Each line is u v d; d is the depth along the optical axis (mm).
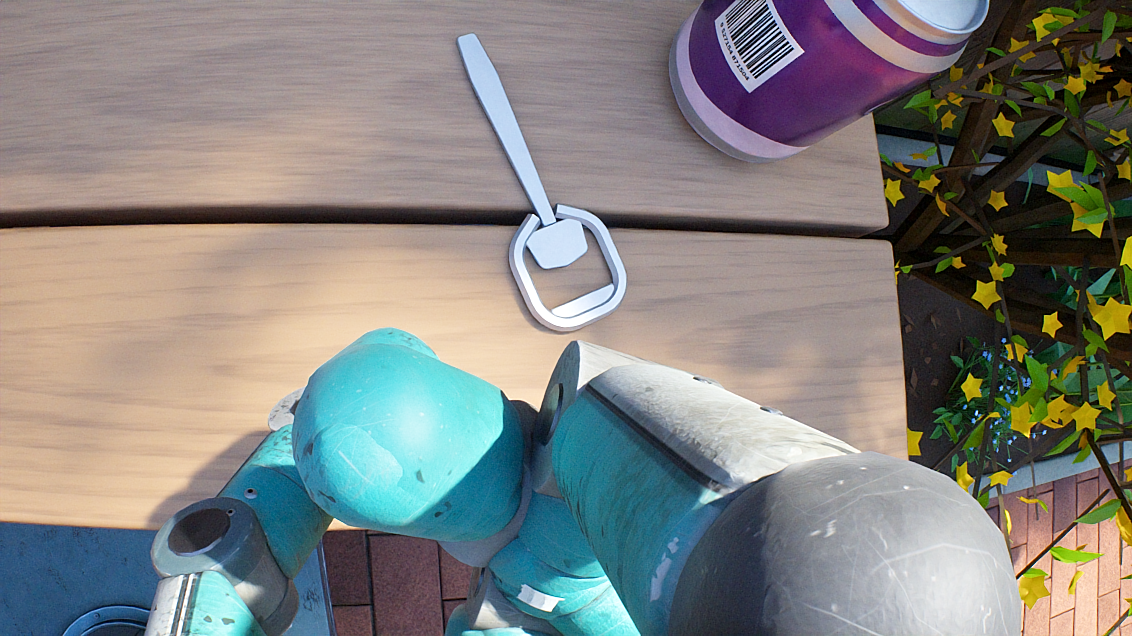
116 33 222
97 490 203
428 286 242
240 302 225
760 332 274
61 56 215
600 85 270
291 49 240
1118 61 780
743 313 273
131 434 209
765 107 231
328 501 90
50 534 650
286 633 710
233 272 225
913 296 1338
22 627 622
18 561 633
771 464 50
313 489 91
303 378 227
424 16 255
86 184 214
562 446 88
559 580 108
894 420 287
